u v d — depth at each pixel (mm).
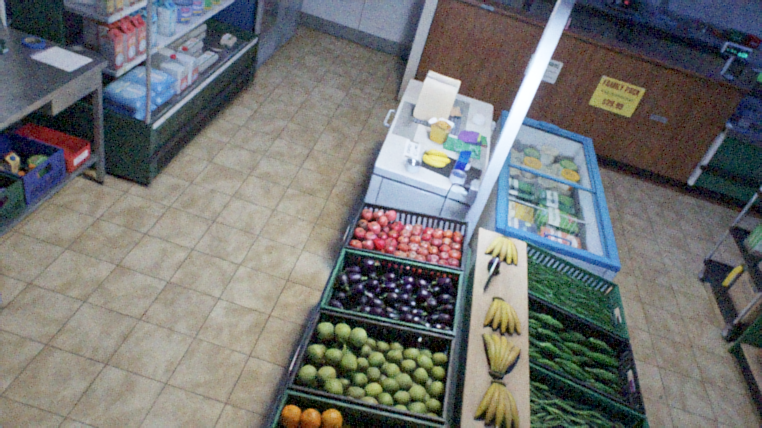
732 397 3744
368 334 2370
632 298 4307
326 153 4817
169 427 2652
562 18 2455
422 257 2790
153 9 3948
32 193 3265
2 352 2735
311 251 3825
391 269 2692
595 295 2984
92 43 3633
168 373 2865
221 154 4430
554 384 2366
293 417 1936
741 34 7865
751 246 4251
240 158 4451
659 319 4190
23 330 2852
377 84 6136
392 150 3366
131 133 3683
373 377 2189
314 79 5851
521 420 1937
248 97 5225
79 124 3720
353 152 4937
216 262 3533
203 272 3443
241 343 3113
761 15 7940
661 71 5353
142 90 3758
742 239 4397
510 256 2587
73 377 2725
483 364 2089
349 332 2289
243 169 4350
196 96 4228
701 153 5707
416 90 4113
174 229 3665
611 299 2990
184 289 3306
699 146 5673
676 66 5248
